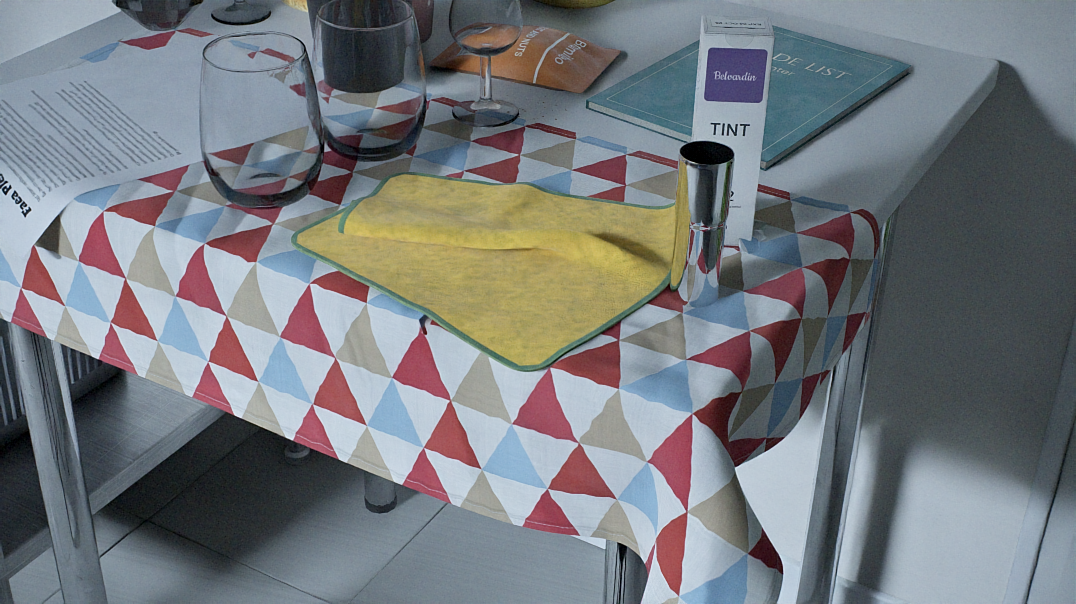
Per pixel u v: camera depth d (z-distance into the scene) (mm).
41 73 1249
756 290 982
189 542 1863
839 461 1505
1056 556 1532
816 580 1592
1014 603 1579
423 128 1176
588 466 929
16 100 1199
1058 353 1441
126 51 1290
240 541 1867
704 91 969
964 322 1477
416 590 1800
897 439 1582
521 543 1876
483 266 997
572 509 959
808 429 1635
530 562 1847
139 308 1071
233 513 1911
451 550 1862
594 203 1075
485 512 990
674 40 1343
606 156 1143
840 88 1243
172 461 1997
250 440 2039
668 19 1385
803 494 1681
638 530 947
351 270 986
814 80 1255
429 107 1209
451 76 1264
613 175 1117
